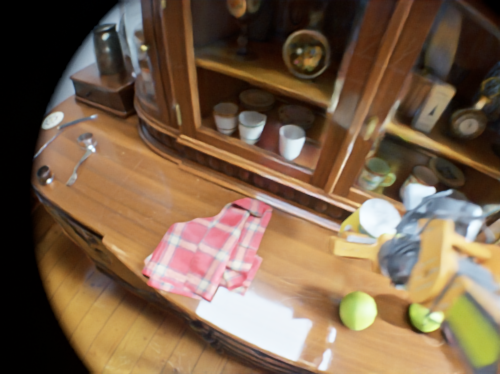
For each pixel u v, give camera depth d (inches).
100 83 26.07
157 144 25.89
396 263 11.52
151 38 16.59
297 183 21.74
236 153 21.88
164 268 17.77
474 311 5.08
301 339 17.12
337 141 17.46
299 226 23.55
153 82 19.75
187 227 19.41
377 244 13.60
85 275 51.34
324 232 23.69
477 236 19.08
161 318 50.10
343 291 20.14
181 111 20.43
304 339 17.16
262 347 16.28
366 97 14.30
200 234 19.70
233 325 16.82
